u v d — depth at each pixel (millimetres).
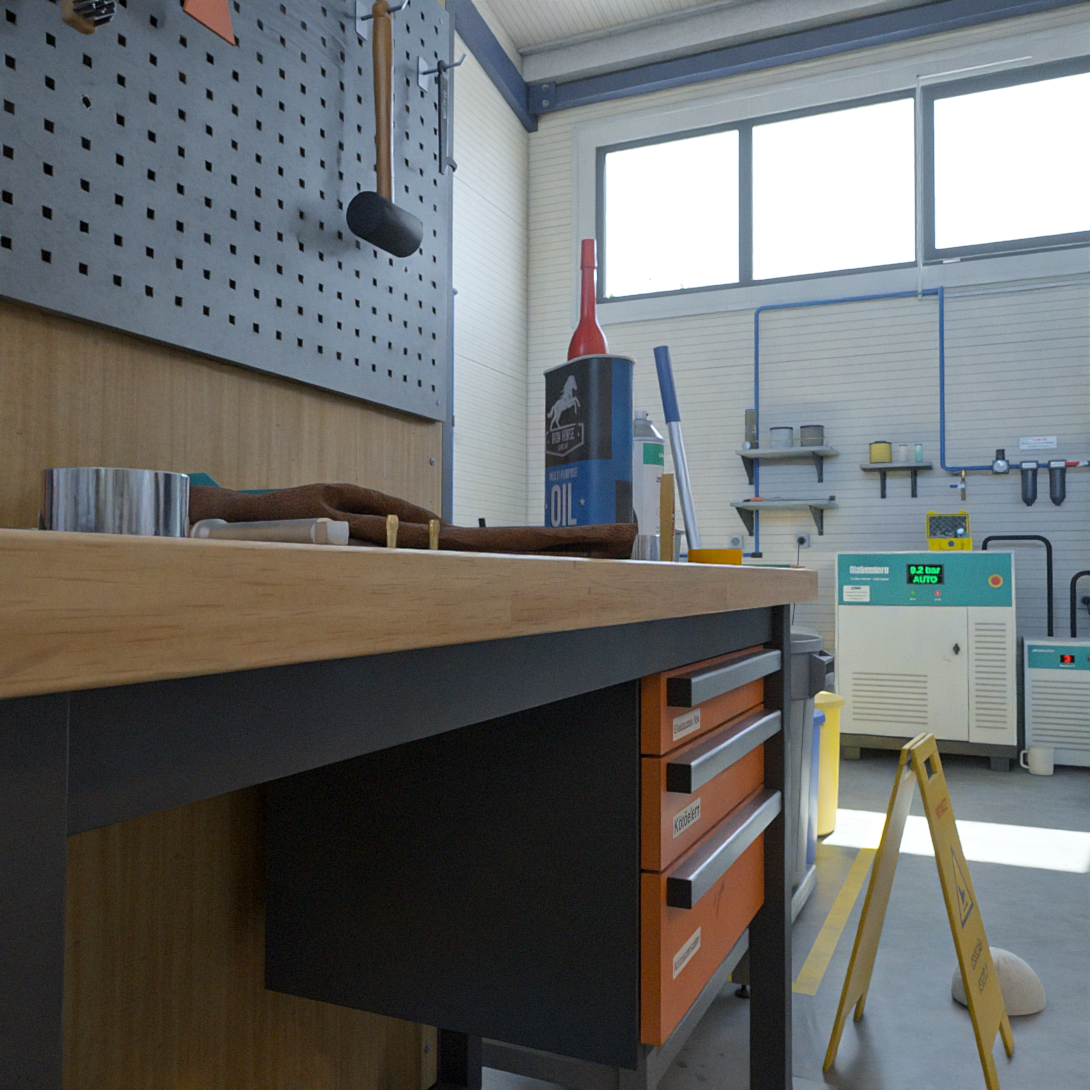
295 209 1159
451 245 1531
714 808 1021
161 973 986
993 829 3507
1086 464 4965
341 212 1242
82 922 901
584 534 598
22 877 266
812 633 5169
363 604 359
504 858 914
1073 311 5115
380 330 1318
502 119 6106
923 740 1850
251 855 1107
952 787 4210
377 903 969
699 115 5958
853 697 4811
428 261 1433
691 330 5952
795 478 5672
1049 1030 1947
